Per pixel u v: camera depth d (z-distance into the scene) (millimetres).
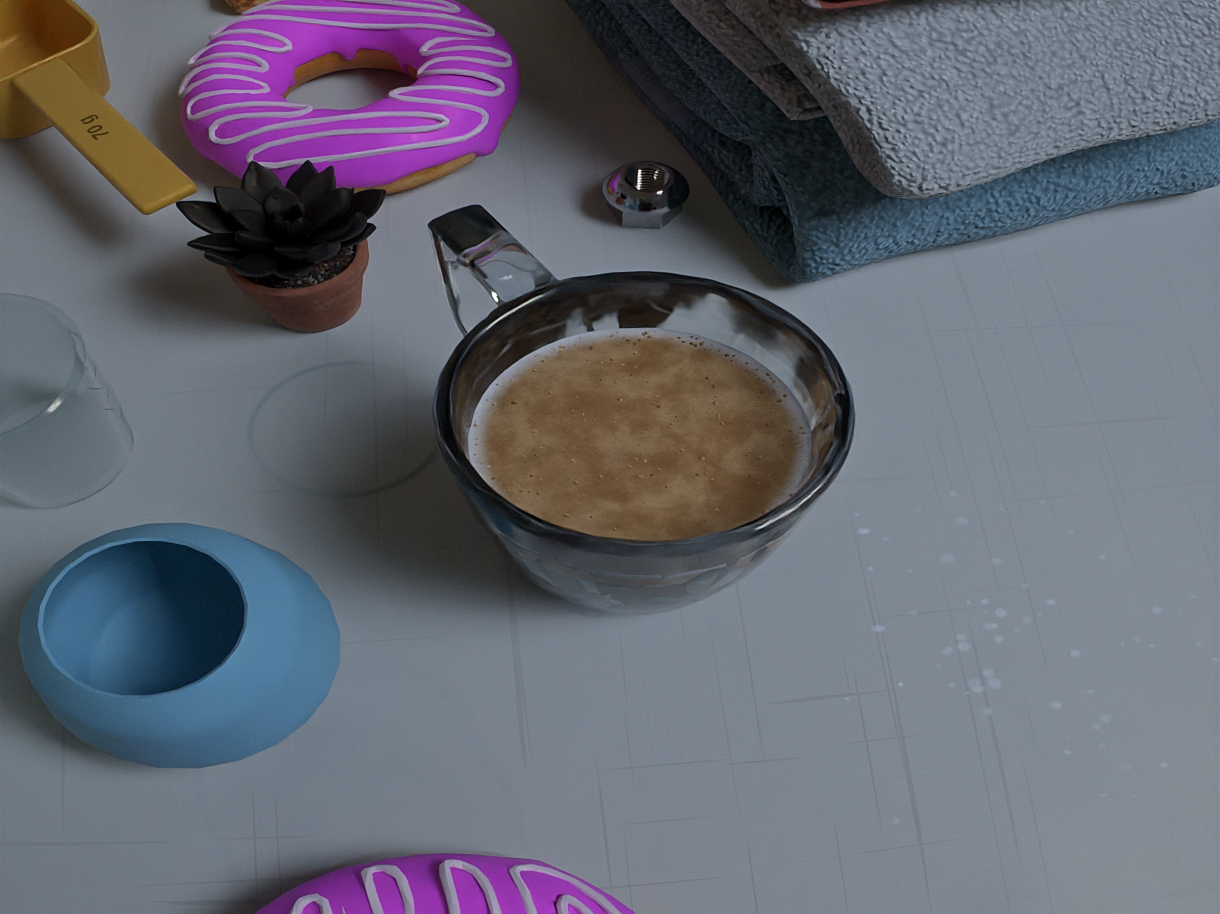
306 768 307
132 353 369
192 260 387
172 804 301
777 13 321
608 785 307
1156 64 332
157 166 358
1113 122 335
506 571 336
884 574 337
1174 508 348
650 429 283
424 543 340
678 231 395
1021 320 380
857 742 313
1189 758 311
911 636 328
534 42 439
